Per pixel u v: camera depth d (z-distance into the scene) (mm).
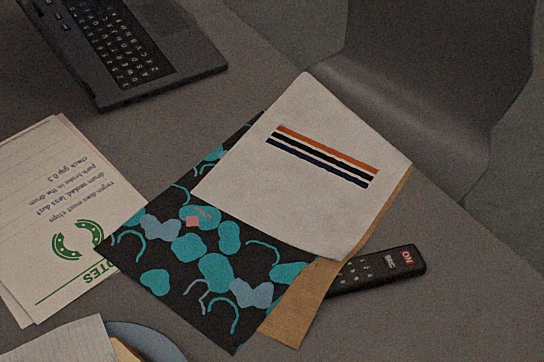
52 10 1194
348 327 826
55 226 908
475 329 830
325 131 1039
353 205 946
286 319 823
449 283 872
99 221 915
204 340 809
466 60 1379
